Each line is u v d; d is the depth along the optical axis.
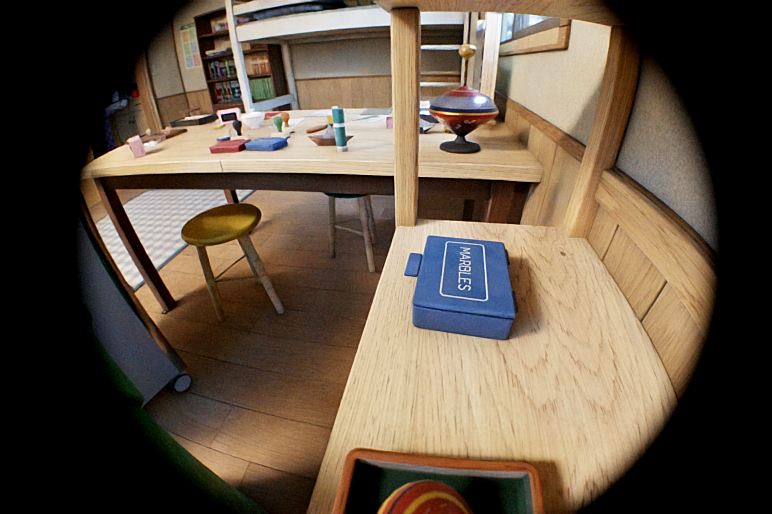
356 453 0.158
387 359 0.236
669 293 0.221
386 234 1.793
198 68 3.264
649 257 0.239
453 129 0.650
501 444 0.177
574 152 0.430
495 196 0.685
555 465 0.162
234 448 0.772
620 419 0.181
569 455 0.166
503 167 0.592
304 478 0.715
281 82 3.158
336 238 1.768
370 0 2.012
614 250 0.316
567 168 0.462
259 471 0.722
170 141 0.961
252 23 2.139
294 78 3.215
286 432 0.823
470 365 0.229
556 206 0.504
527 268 0.333
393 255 0.361
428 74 2.988
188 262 1.579
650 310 0.245
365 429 0.189
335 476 0.163
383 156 0.656
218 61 3.037
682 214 0.214
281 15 2.167
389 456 0.157
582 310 0.274
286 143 0.763
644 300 0.255
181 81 3.370
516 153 0.665
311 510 0.146
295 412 0.879
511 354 0.236
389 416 0.196
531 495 0.135
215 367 1.010
